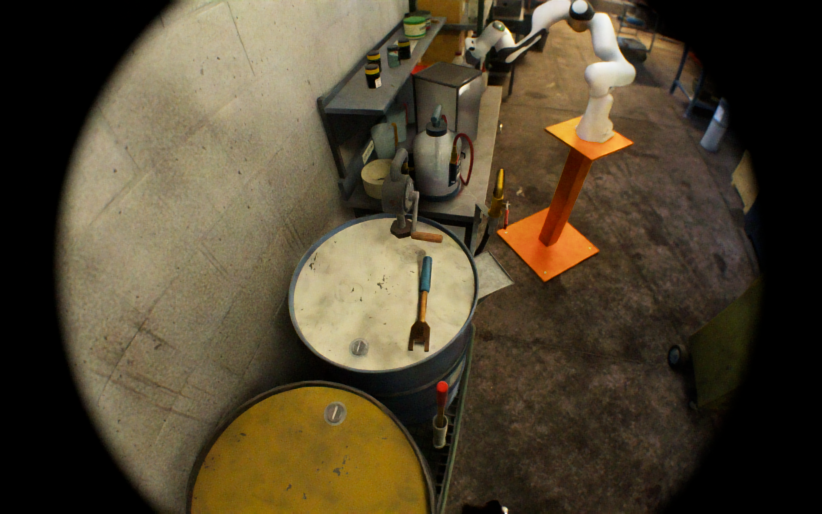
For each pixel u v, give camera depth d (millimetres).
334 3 1016
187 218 647
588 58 4452
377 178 1449
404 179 899
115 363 520
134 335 559
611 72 1262
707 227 2271
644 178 2664
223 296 792
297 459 680
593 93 1377
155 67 494
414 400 1082
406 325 868
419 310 869
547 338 1851
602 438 1491
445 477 1330
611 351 1764
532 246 2265
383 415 730
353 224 1117
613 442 1472
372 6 1301
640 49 4291
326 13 986
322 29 991
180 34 520
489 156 1499
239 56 686
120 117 457
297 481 651
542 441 1517
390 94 1071
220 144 700
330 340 857
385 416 728
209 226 713
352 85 1146
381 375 809
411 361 805
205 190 682
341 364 794
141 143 511
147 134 518
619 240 2256
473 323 1948
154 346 605
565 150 2971
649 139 3039
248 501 626
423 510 605
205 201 688
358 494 631
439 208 1305
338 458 678
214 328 775
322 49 1016
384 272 983
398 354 819
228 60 659
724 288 1928
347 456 680
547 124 3275
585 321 1895
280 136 905
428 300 911
